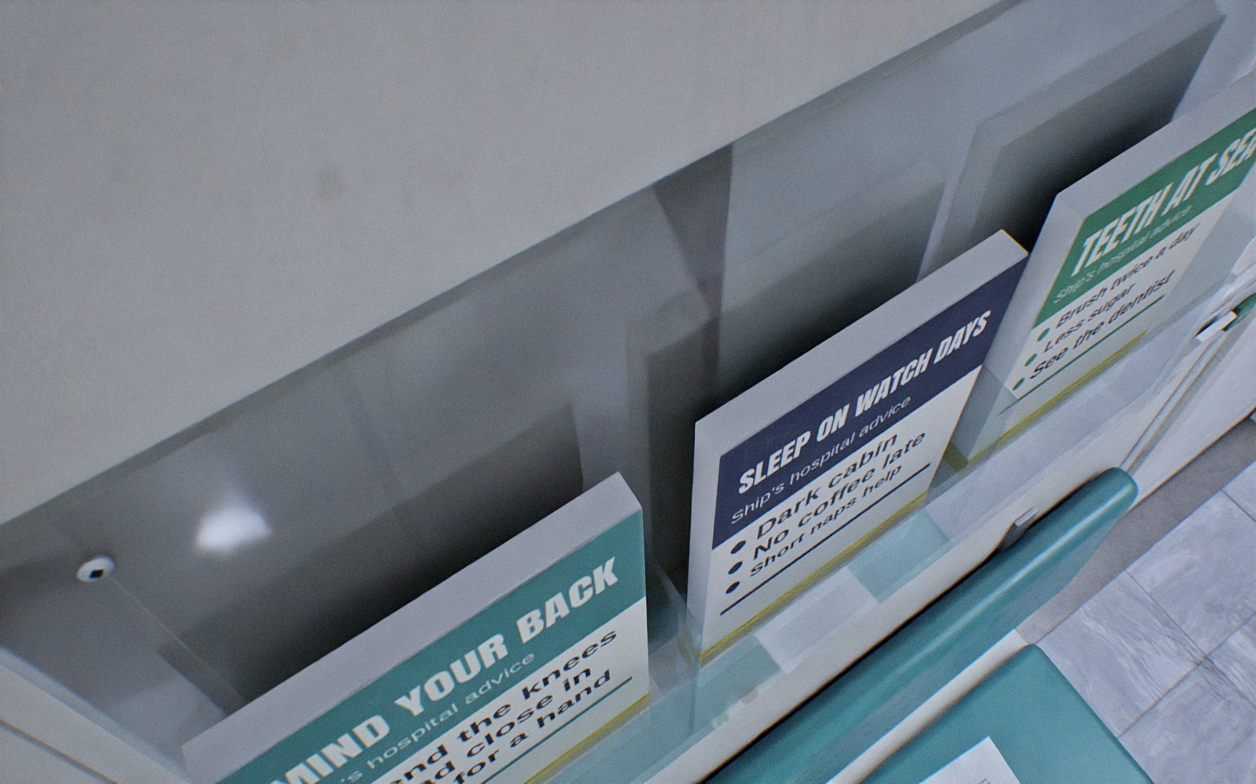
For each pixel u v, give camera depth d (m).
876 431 0.368
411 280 0.216
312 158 0.179
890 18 0.256
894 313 0.325
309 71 0.167
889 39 0.262
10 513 0.193
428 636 0.266
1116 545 1.805
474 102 0.193
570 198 0.229
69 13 0.139
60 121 0.148
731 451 0.299
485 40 0.185
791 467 0.339
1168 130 0.373
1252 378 1.606
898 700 0.881
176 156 0.163
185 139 0.162
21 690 0.230
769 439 0.310
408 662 0.264
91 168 0.156
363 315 0.214
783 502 0.359
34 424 0.182
